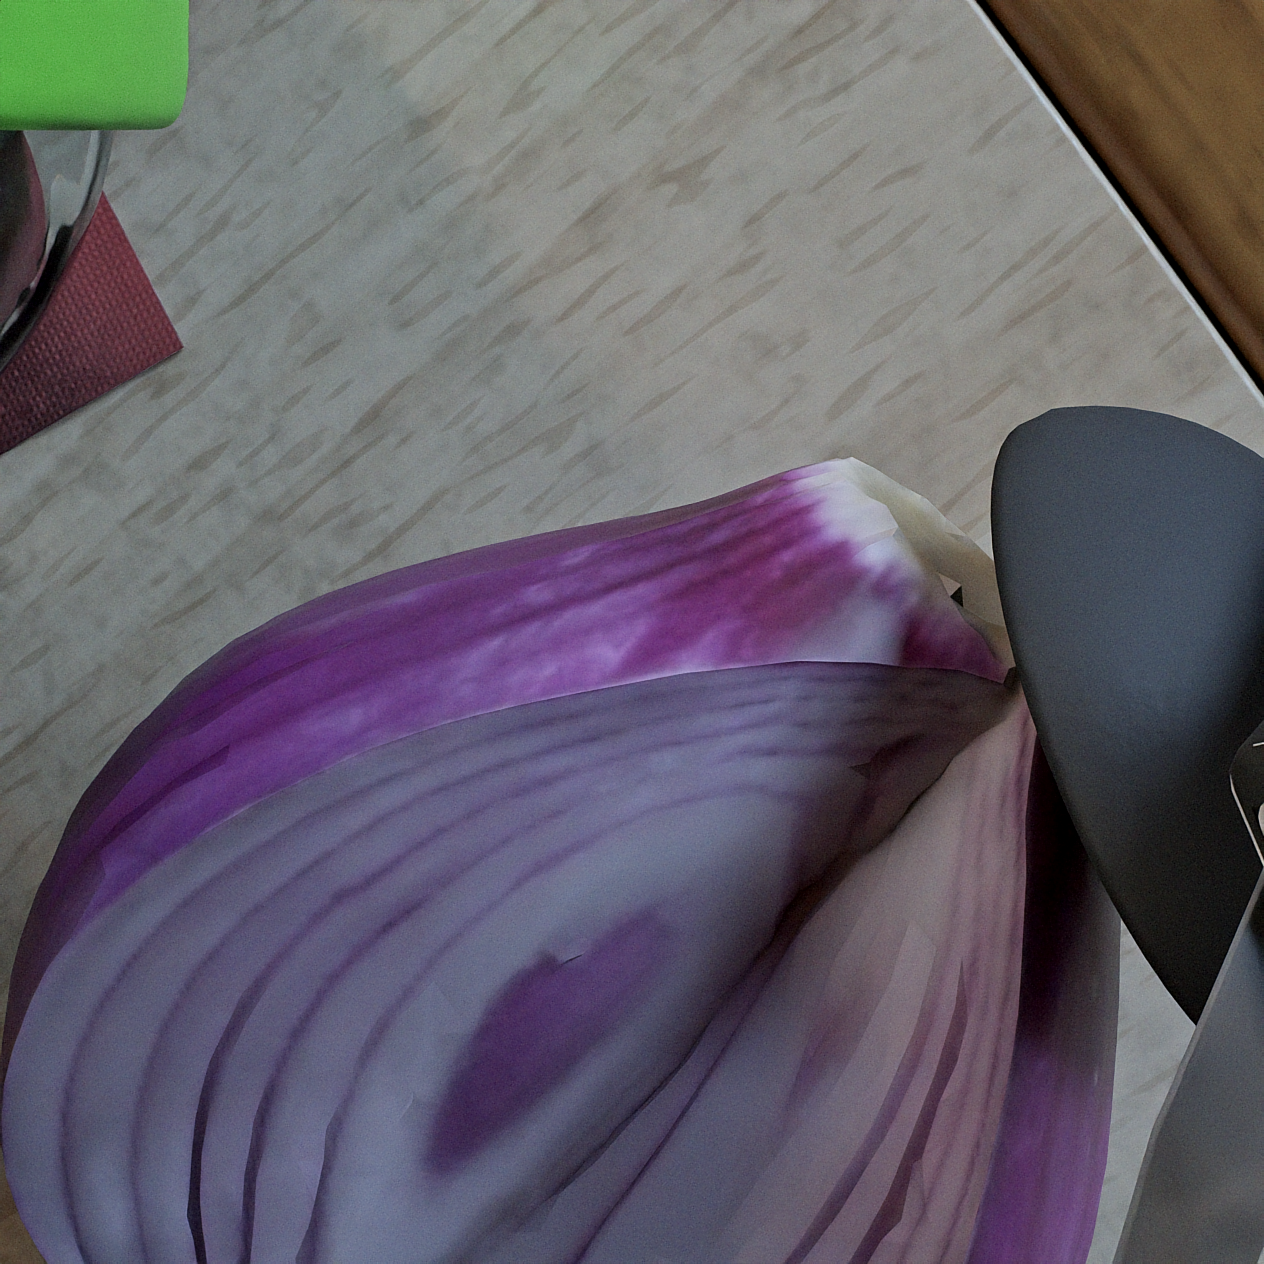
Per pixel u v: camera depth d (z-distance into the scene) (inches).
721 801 4.95
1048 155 6.31
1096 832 4.27
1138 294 6.33
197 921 4.92
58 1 4.30
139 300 7.01
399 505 6.98
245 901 4.93
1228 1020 3.63
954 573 5.25
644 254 6.64
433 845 4.91
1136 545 4.41
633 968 5.19
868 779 4.99
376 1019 5.17
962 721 4.94
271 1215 5.48
